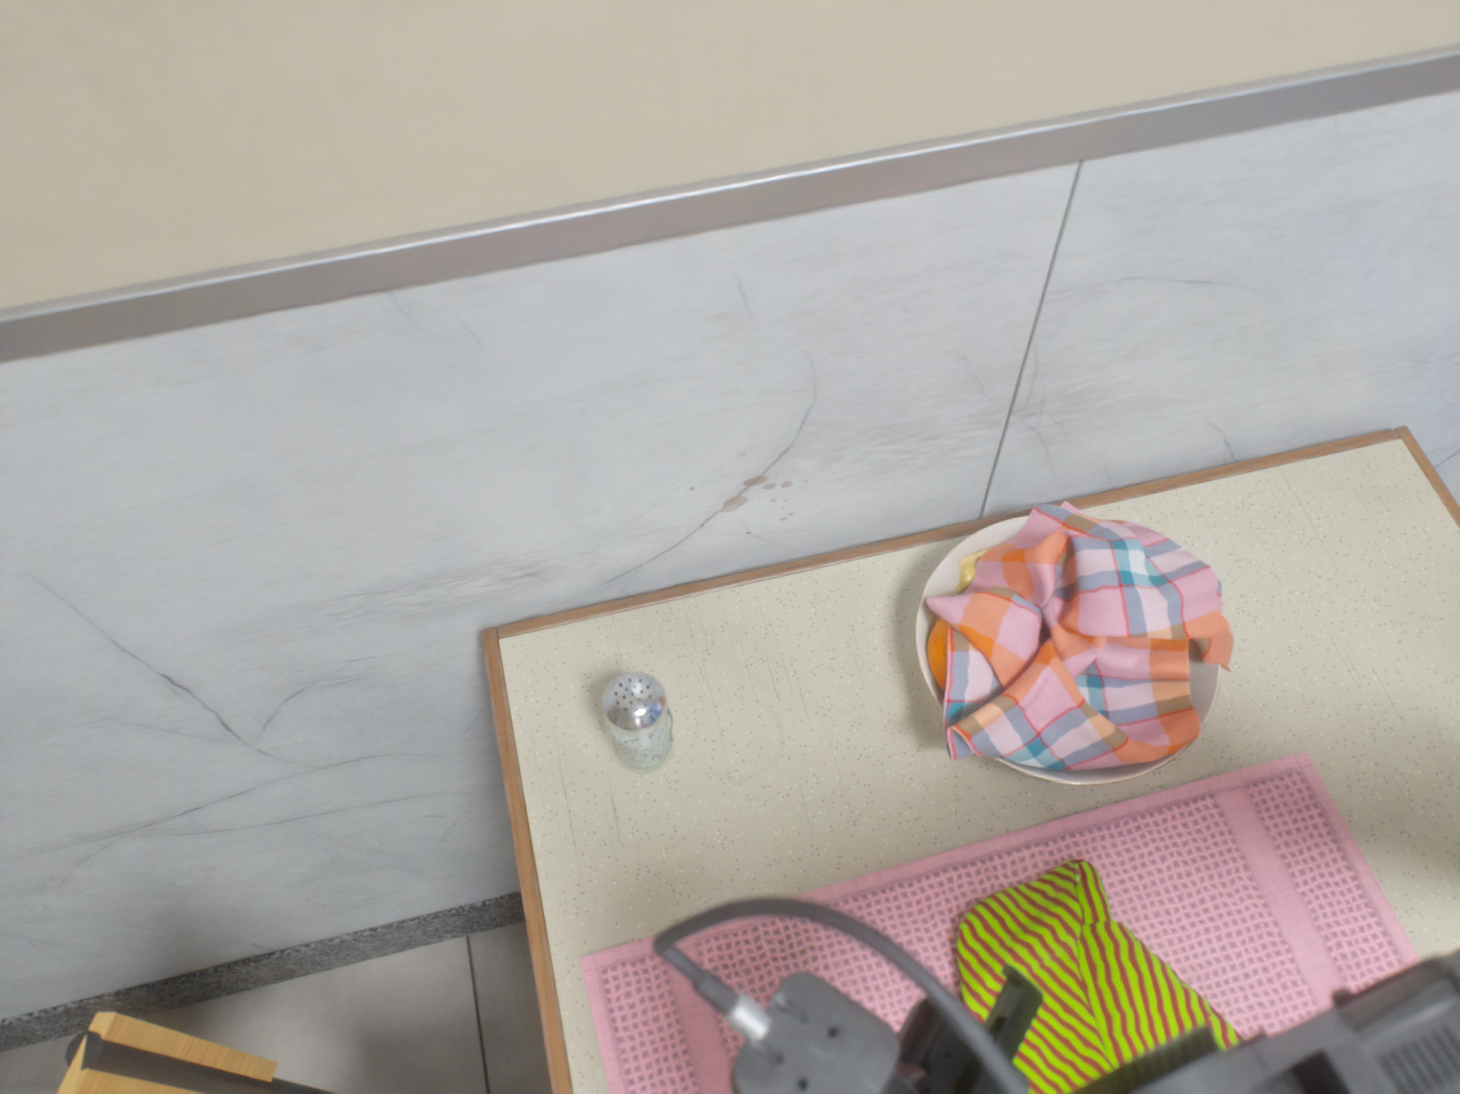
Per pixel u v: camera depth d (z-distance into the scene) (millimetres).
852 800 809
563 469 763
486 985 1472
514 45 507
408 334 632
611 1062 724
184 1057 759
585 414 723
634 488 799
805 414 777
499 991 1469
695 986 420
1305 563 898
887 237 659
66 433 632
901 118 591
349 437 688
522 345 660
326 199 549
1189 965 750
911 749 826
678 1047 728
